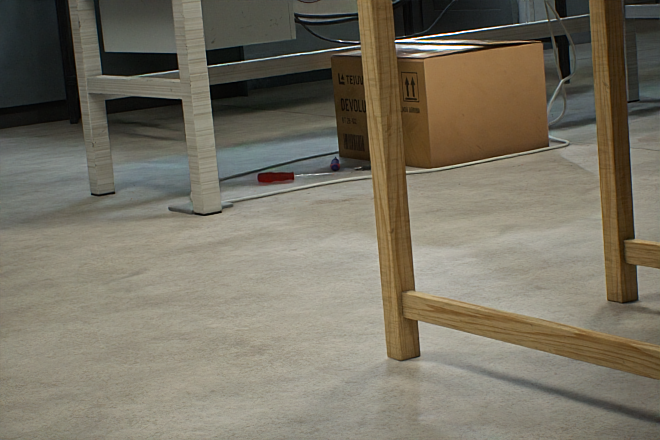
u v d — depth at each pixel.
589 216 4.043
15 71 7.463
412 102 5.097
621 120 3.072
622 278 3.112
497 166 5.002
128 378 2.896
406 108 5.132
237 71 5.371
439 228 4.063
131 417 2.651
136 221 4.583
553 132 5.670
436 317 2.752
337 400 2.641
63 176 5.675
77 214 4.804
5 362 3.094
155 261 3.966
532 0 9.128
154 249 4.127
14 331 3.348
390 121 2.783
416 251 3.800
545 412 2.478
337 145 5.846
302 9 8.435
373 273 3.599
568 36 5.643
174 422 2.601
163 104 7.893
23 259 4.153
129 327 3.290
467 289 3.358
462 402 2.568
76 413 2.703
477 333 2.663
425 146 5.074
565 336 2.477
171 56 7.829
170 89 4.614
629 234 3.111
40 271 3.971
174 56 7.836
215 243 4.134
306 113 7.005
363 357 2.894
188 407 2.679
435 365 2.799
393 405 2.586
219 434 2.515
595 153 5.088
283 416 2.580
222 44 4.740
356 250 3.877
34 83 7.513
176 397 2.745
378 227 2.834
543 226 3.967
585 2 9.375
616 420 2.409
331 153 5.609
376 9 2.746
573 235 3.822
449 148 5.088
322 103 7.364
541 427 2.407
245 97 7.983
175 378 2.867
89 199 5.080
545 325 2.513
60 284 3.790
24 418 2.701
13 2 7.425
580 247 3.678
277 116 6.990
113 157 6.082
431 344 2.942
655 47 8.714
